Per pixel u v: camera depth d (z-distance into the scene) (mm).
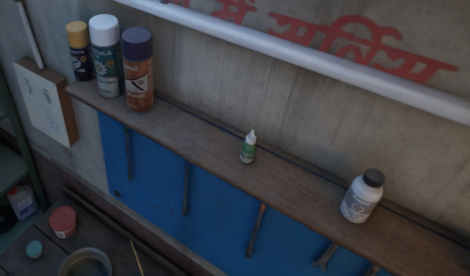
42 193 1882
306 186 692
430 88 522
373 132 616
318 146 700
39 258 1451
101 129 1147
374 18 522
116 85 862
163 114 839
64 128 1228
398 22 506
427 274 573
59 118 1210
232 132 797
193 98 839
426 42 499
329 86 620
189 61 784
